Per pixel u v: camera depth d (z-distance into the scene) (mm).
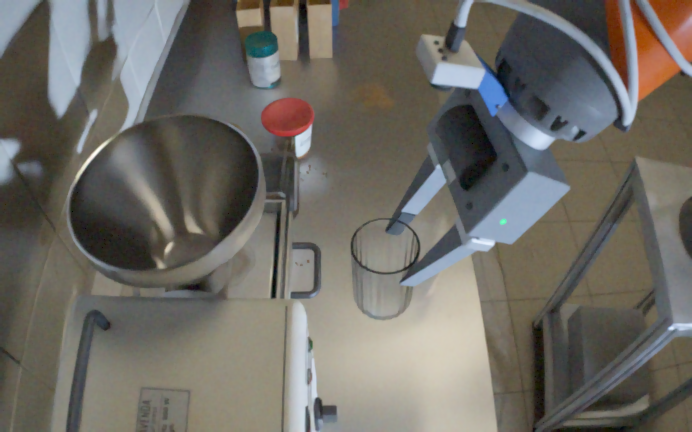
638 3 227
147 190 452
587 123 310
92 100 739
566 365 1382
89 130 736
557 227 1864
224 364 391
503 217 365
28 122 551
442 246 424
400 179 956
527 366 1540
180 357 394
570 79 290
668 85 2459
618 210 1076
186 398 372
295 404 373
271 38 1056
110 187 427
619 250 1793
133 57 902
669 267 811
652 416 1198
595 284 1709
